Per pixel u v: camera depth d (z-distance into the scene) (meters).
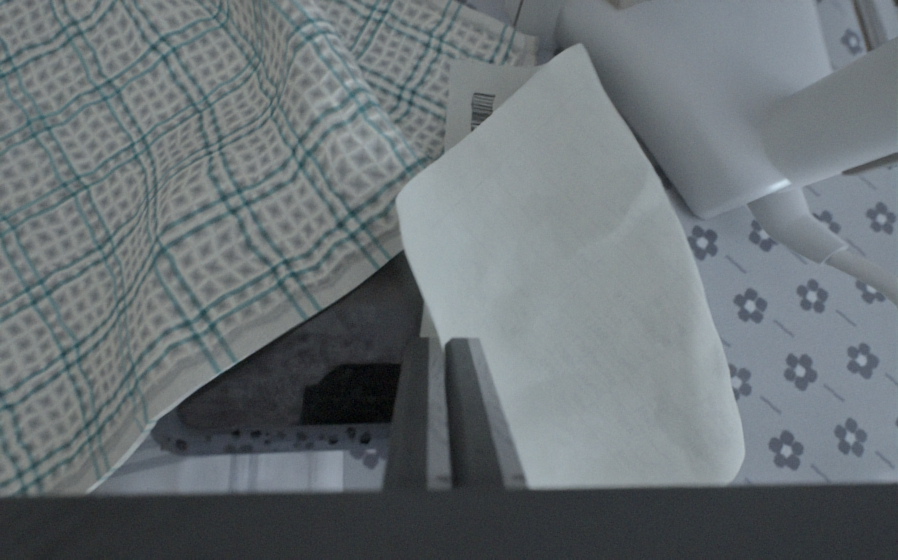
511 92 0.159
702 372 0.117
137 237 0.129
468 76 0.159
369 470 0.137
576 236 0.125
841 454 0.153
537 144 0.127
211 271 0.116
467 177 0.124
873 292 0.165
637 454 0.126
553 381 0.124
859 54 0.183
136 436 0.111
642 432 0.124
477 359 0.083
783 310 0.160
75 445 0.123
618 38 0.137
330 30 0.122
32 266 0.134
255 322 0.115
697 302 0.116
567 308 0.125
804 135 0.116
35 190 0.137
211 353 0.111
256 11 0.131
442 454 0.052
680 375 0.118
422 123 0.155
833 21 0.184
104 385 0.123
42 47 0.145
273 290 0.119
